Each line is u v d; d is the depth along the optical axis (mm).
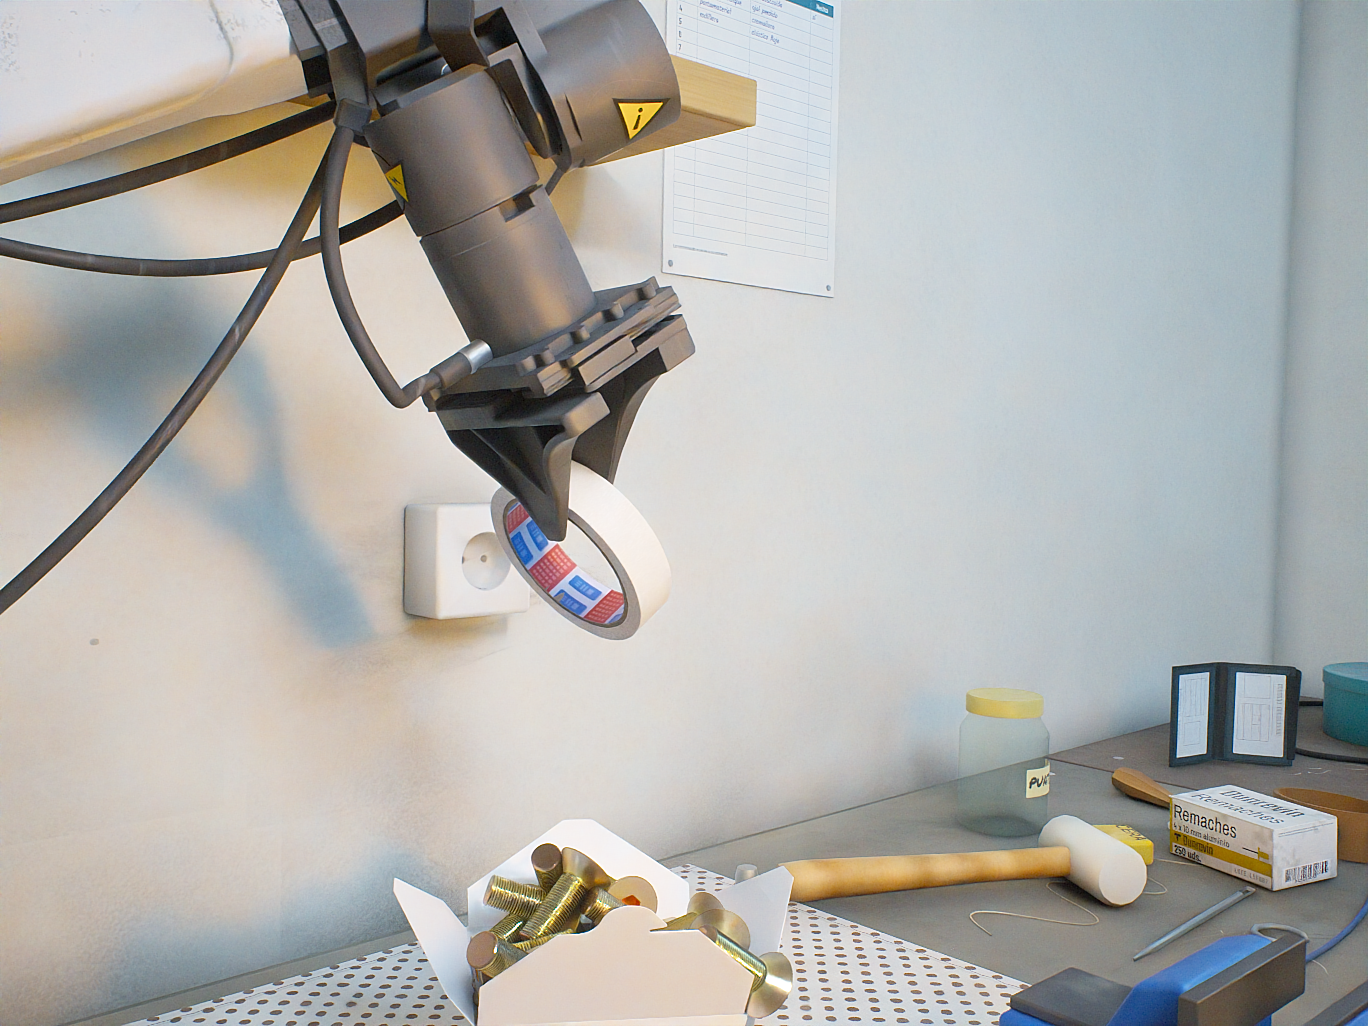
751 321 1096
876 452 1220
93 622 740
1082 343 1464
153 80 470
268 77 489
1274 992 525
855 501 1202
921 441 1267
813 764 1179
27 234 707
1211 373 1686
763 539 1119
